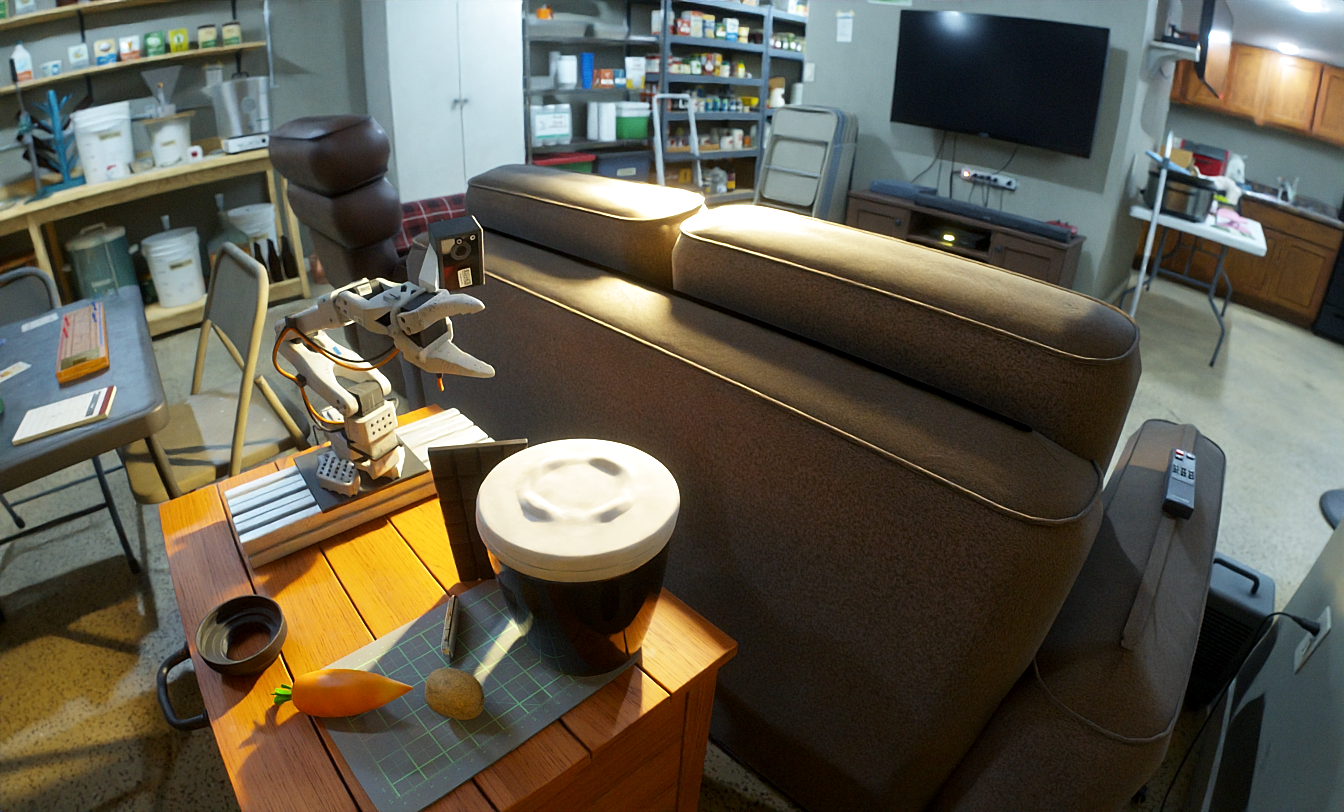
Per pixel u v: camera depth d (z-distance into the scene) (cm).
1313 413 232.0
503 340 103.4
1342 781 43.5
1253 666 94.0
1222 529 158.2
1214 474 85.8
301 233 357.3
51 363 83.7
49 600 119.4
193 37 264.1
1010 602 50.7
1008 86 267.8
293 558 63.8
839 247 74.0
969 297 61.9
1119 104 245.7
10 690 93.9
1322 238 324.5
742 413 69.0
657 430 79.9
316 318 57.5
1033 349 55.9
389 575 62.9
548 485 49.3
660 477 50.9
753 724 86.4
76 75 216.9
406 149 341.6
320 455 71.0
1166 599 59.8
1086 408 53.4
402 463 72.8
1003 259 277.5
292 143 156.8
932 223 329.7
